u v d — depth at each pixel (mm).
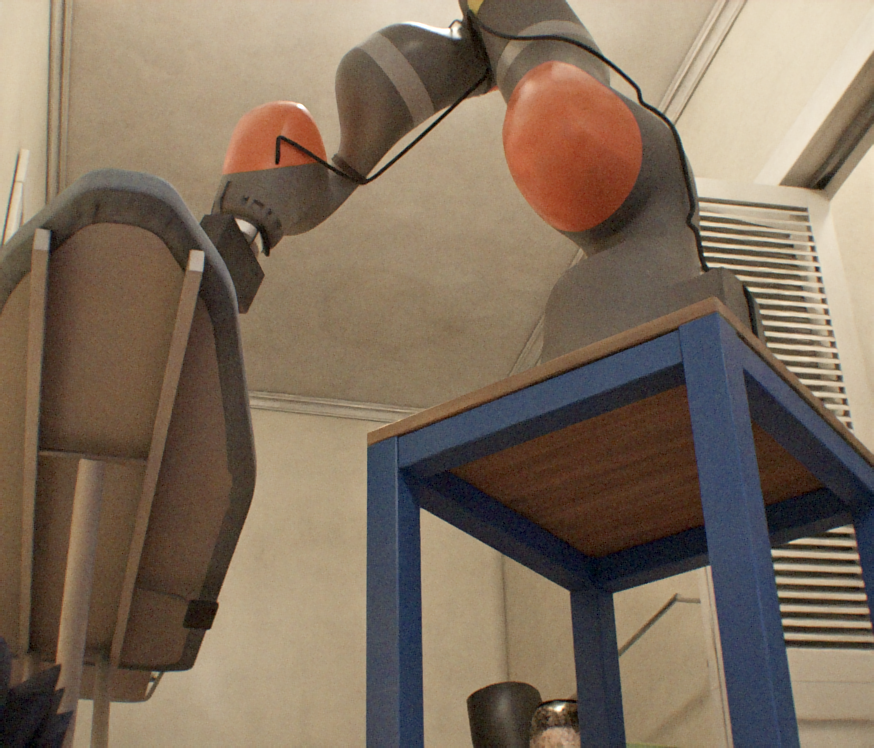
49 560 1636
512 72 1668
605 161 1465
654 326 1175
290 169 1751
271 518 4585
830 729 2252
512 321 4434
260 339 4493
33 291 1122
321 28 3313
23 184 2838
